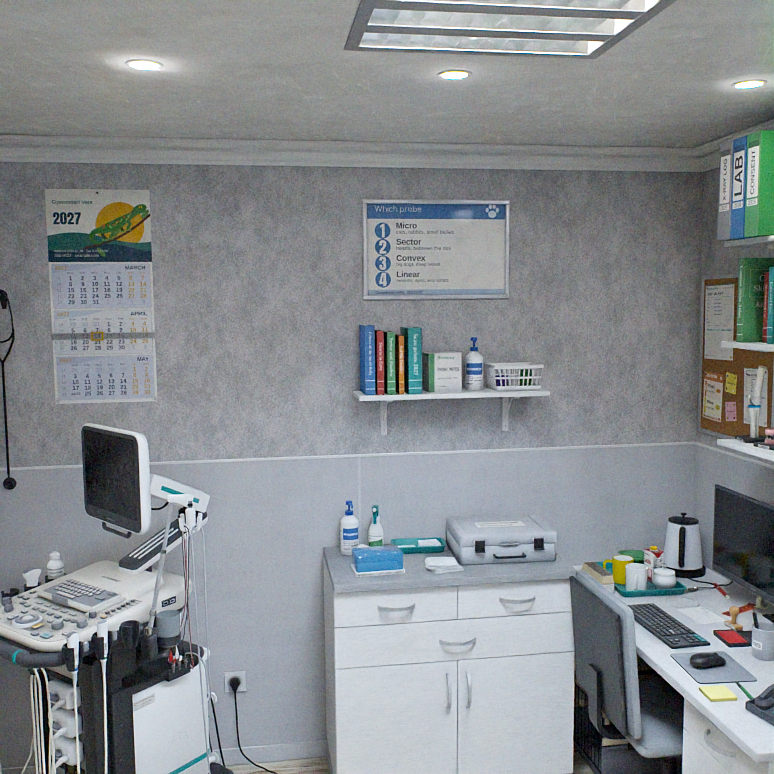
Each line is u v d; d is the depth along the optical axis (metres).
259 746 3.417
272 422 3.304
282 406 3.303
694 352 3.547
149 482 2.654
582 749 3.433
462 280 3.361
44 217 3.100
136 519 2.659
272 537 3.344
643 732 2.726
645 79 2.300
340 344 3.314
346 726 2.988
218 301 3.226
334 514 3.374
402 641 2.989
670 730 2.727
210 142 3.062
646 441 3.554
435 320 3.363
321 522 3.369
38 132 2.919
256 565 3.345
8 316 3.115
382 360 3.168
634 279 3.474
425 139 3.114
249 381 3.274
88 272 3.140
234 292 3.232
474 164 3.310
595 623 2.794
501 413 3.444
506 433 3.456
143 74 2.200
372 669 2.982
